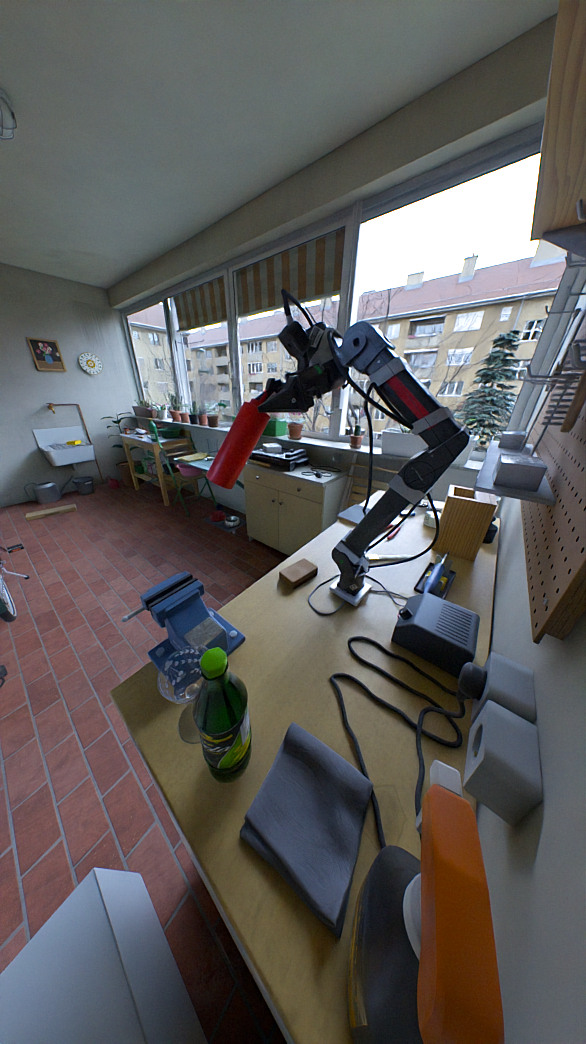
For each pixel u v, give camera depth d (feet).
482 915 0.405
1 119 3.723
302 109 3.834
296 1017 0.703
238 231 6.115
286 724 1.319
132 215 6.203
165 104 3.780
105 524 8.961
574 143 1.548
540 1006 0.504
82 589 6.046
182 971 2.086
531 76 3.057
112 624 5.155
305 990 0.735
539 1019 0.497
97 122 4.043
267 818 1.015
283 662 1.619
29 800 2.944
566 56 1.147
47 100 3.739
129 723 1.318
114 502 10.687
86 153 4.577
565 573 0.835
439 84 3.509
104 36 3.056
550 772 0.715
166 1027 1.480
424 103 3.649
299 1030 0.689
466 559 2.614
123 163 4.775
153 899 2.379
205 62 3.292
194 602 1.641
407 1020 0.483
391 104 3.758
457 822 0.492
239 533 8.453
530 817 0.732
